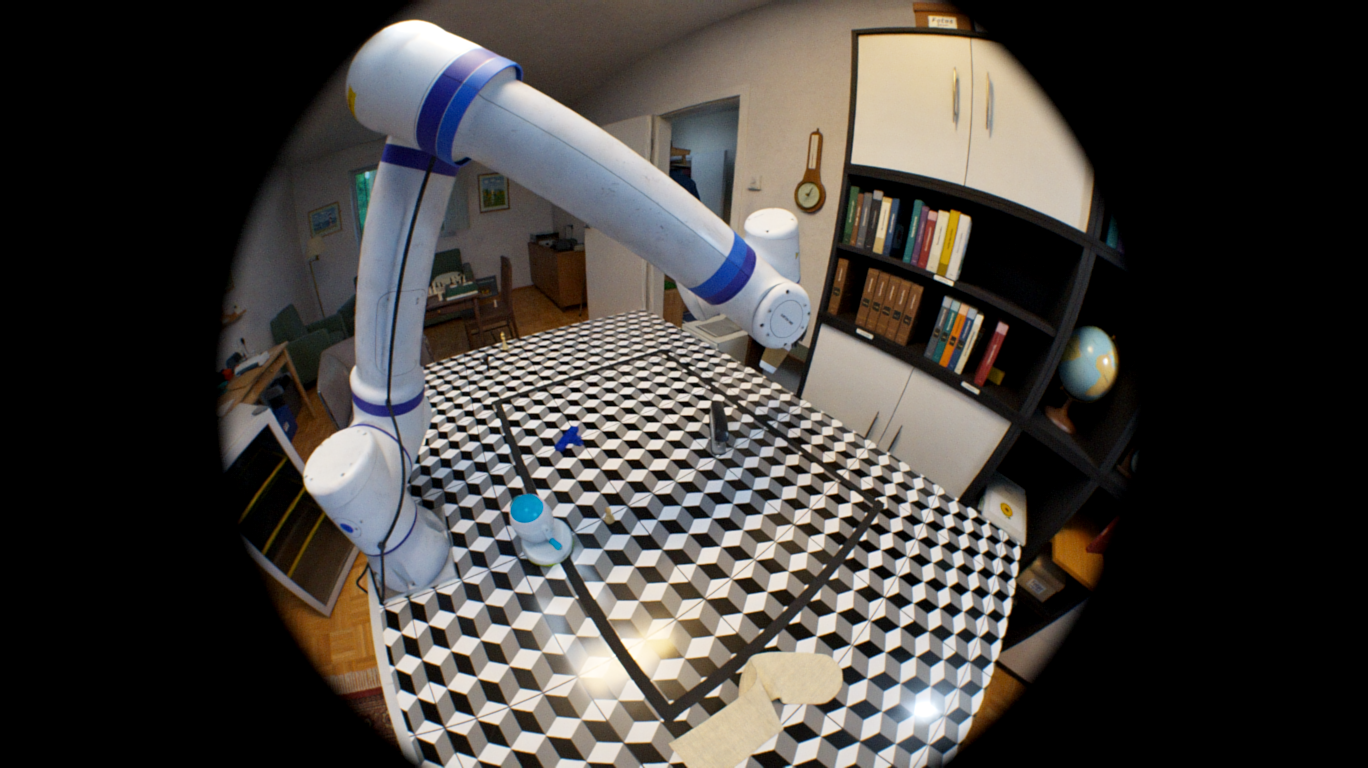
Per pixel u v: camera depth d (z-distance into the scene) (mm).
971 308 657
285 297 1693
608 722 286
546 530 501
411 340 408
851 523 621
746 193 1591
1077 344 426
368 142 2021
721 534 607
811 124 1127
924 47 401
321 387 894
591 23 1153
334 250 2370
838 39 790
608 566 530
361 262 297
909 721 233
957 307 695
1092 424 446
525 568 499
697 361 1232
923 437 868
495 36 1057
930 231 686
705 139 3607
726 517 644
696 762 236
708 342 1639
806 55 947
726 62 1283
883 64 530
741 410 978
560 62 1680
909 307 822
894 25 571
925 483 708
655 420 915
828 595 479
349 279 2692
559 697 309
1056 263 529
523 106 203
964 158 503
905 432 923
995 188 469
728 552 571
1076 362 429
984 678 240
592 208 287
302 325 1788
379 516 331
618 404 969
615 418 911
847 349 1041
